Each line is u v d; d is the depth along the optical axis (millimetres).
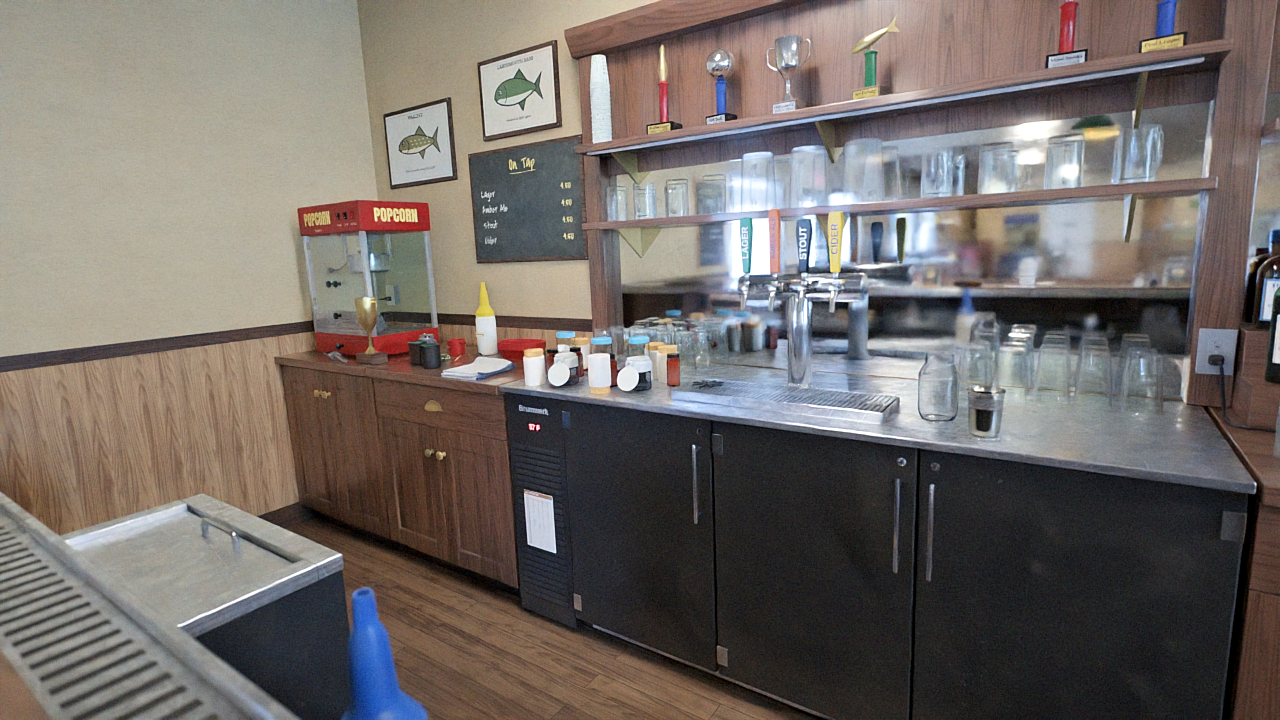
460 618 2431
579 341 2462
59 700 503
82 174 2565
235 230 3041
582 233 2799
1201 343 1604
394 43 3350
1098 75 1553
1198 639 1246
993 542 1433
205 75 2901
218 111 2953
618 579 2116
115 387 2693
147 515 1362
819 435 1632
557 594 2308
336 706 1153
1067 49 1627
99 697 504
